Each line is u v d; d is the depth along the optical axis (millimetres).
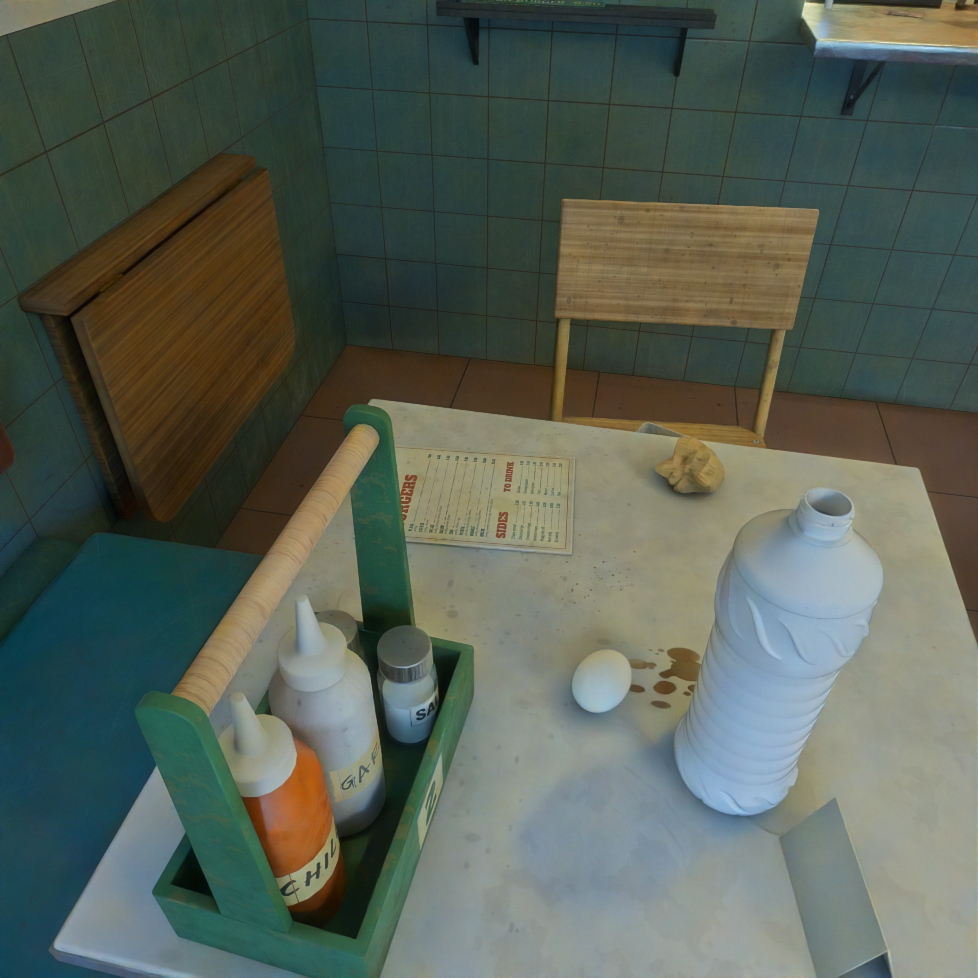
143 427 1305
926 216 1963
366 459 459
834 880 486
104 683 966
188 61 1469
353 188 2190
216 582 1096
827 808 509
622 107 1935
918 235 1994
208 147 1573
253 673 641
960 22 1714
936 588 722
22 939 745
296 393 2169
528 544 756
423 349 2477
